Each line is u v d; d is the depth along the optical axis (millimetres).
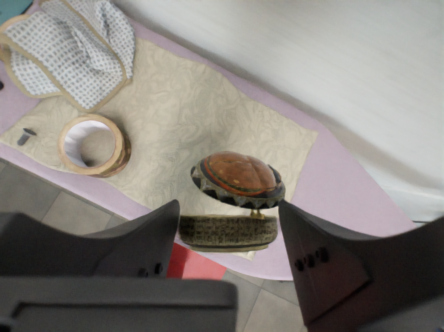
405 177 584
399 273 51
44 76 384
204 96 456
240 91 467
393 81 350
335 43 336
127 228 91
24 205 1177
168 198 418
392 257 53
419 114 385
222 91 463
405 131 435
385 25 285
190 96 452
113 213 1225
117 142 368
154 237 108
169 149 431
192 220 140
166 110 442
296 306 1273
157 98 444
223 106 458
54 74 381
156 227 110
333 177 466
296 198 450
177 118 442
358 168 477
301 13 319
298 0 305
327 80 408
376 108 415
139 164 420
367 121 458
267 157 454
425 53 294
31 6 443
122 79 433
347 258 70
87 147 413
